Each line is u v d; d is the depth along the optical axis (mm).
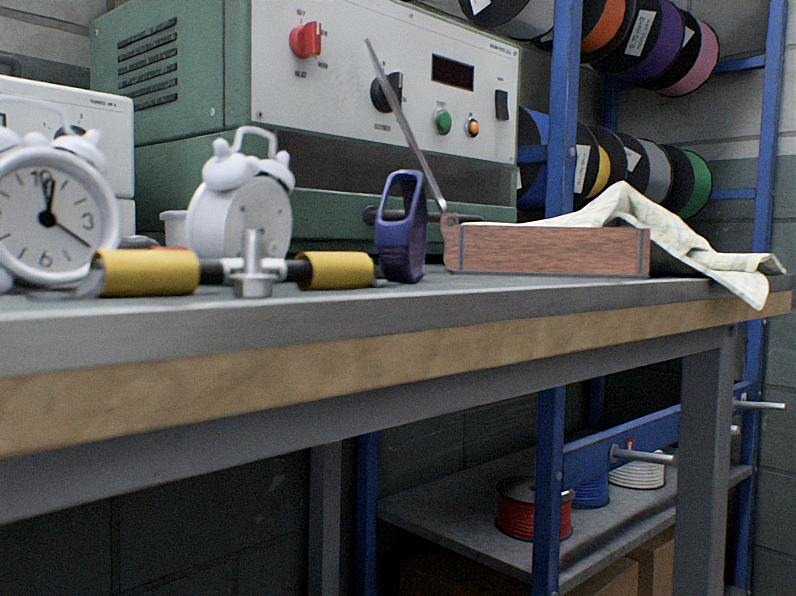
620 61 1424
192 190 684
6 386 195
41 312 207
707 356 708
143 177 760
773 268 652
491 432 1629
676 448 1733
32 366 198
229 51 625
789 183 1607
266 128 635
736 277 570
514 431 1697
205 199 344
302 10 654
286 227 382
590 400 1903
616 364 539
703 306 552
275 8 632
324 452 1170
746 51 1664
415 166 888
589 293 420
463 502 1334
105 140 625
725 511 734
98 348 211
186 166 690
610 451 1100
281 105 644
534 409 1754
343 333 281
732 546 1729
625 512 1306
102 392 214
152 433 269
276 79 638
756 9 1646
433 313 319
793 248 1606
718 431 706
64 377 205
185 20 680
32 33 874
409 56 759
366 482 1275
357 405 345
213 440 288
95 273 266
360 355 290
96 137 314
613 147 1319
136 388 221
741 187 1681
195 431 282
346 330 282
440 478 1467
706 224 1742
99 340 211
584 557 1113
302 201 649
